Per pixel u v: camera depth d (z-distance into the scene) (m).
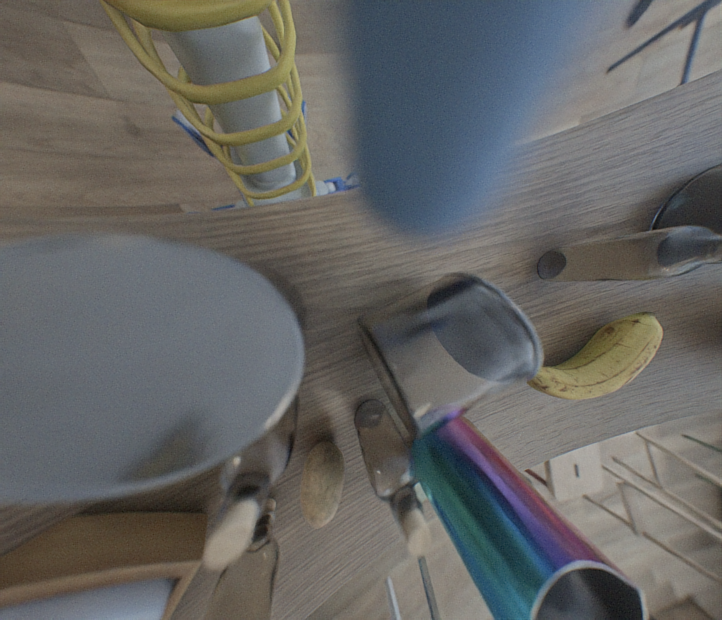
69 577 0.144
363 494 0.234
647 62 1.483
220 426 0.095
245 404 0.096
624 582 0.159
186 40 0.385
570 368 0.252
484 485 0.173
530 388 0.274
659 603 2.411
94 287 0.078
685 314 0.305
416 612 1.779
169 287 0.082
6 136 0.891
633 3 1.396
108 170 0.938
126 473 0.090
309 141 1.078
